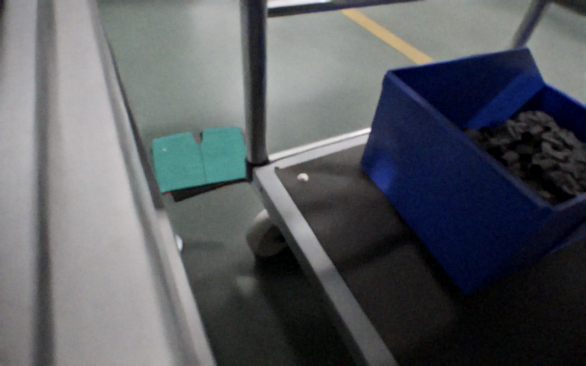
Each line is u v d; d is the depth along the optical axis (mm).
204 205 618
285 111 843
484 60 416
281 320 484
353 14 1340
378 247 381
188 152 701
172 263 395
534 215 251
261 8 312
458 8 1497
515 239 271
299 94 902
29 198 81
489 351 310
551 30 1400
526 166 417
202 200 626
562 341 321
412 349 307
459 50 1180
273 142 756
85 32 144
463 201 312
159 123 774
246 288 514
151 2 1278
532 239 284
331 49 1106
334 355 457
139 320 64
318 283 355
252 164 456
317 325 483
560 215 263
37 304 67
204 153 702
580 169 419
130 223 79
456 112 473
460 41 1237
